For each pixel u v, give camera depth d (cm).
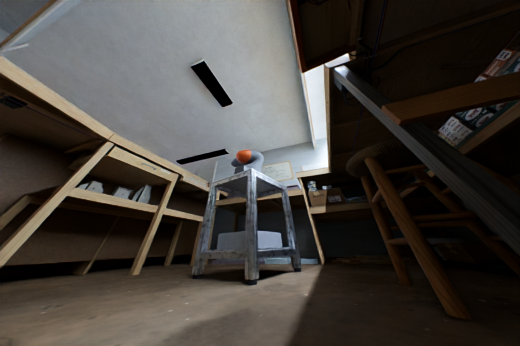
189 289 53.4
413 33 58.4
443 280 29.6
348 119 93.9
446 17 55.2
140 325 28.2
